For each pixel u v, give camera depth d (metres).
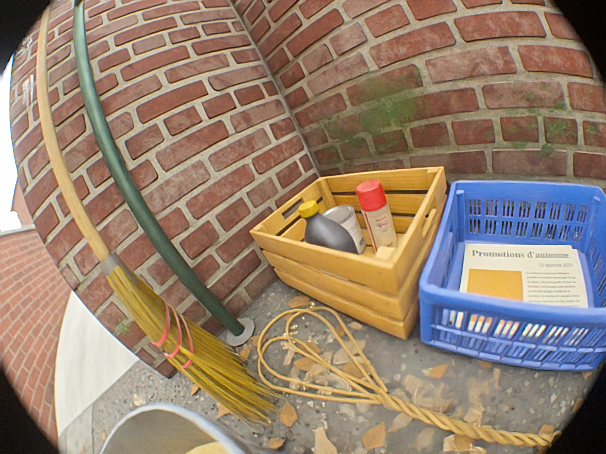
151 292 0.276
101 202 0.320
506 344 0.142
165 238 0.374
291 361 0.380
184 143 0.448
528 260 0.223
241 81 0.525
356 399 0.245
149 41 0.313
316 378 0.325
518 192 0.250
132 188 0.319
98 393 0.351
